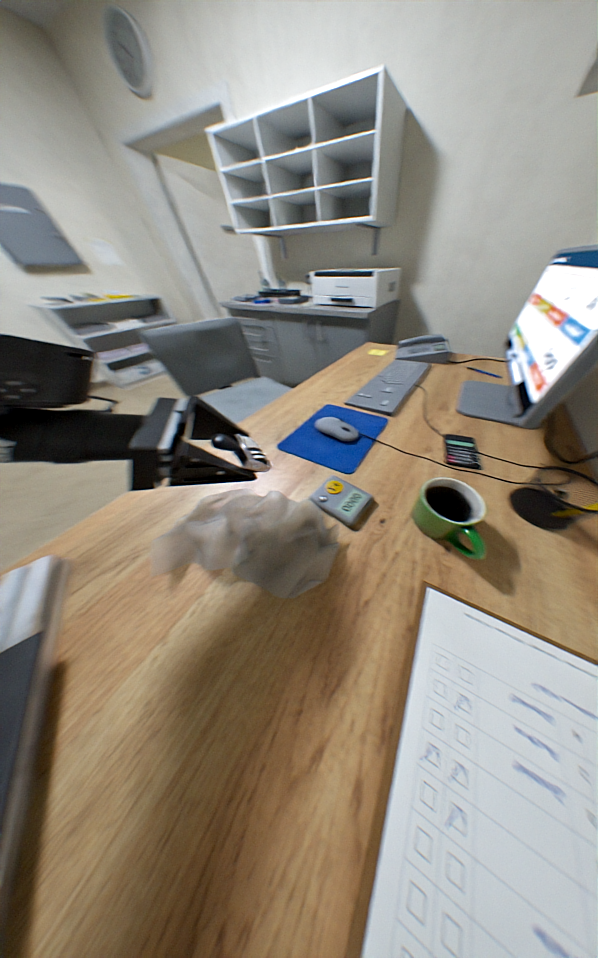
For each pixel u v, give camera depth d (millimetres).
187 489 422
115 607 277
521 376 476
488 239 1151
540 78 813
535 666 228
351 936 138
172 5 1074
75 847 163
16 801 171
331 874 154
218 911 146
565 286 428
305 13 931
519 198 1018
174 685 224
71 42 1346
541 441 512
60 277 1742
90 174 1689
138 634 256
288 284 1821
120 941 140
